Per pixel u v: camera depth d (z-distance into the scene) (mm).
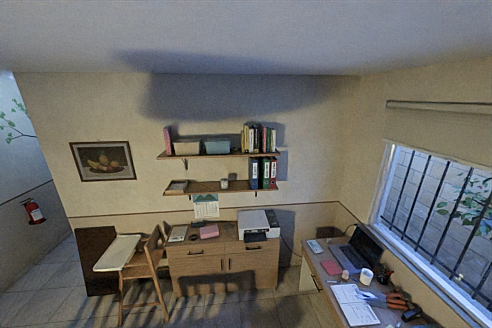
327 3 405
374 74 1674
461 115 1050
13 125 2396
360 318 1288
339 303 1381
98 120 1713
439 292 1207
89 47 773
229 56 951
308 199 2247
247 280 2120
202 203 2109
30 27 547
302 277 2156
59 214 2995
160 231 2022
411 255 1448
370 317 1293
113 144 1787
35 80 1561
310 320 1950
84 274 2118
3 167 2275
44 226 2747
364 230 1871
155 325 1908
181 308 2060
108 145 1785
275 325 1907
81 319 1961
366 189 1823
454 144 1085
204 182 2000
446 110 1091
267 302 2120
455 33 601
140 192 1988
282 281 2360
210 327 1891
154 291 2239
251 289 2174
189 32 591
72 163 1814
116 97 1667
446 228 1271
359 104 1877
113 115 1713
